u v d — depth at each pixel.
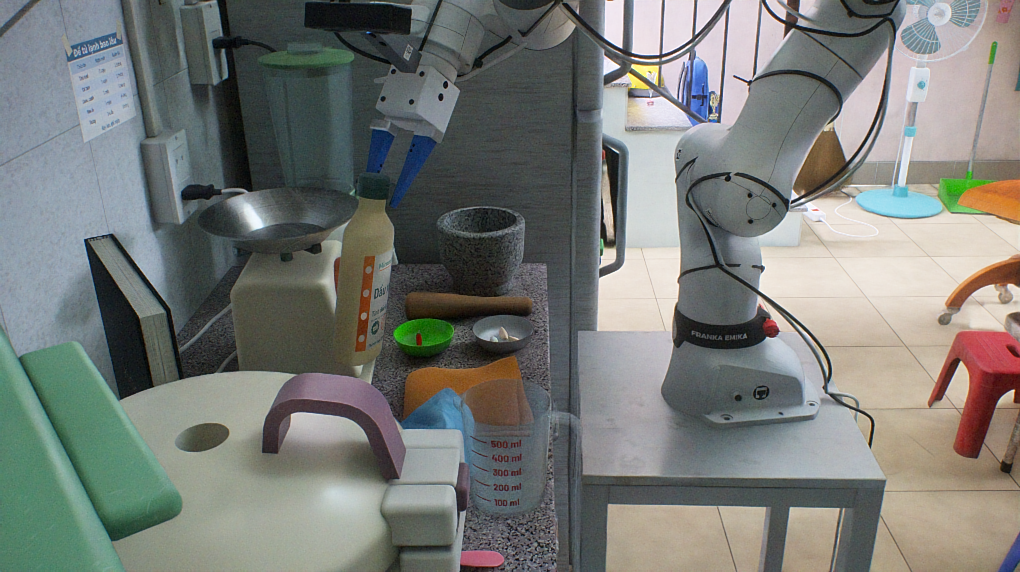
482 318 1.383
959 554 2.099
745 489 1.144
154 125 1.251
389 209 1.615
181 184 1.286
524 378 1.212
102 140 1.128
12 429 0.204
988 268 3.072
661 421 1.254
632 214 3.853
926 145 4.585
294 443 0.593
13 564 0.163
